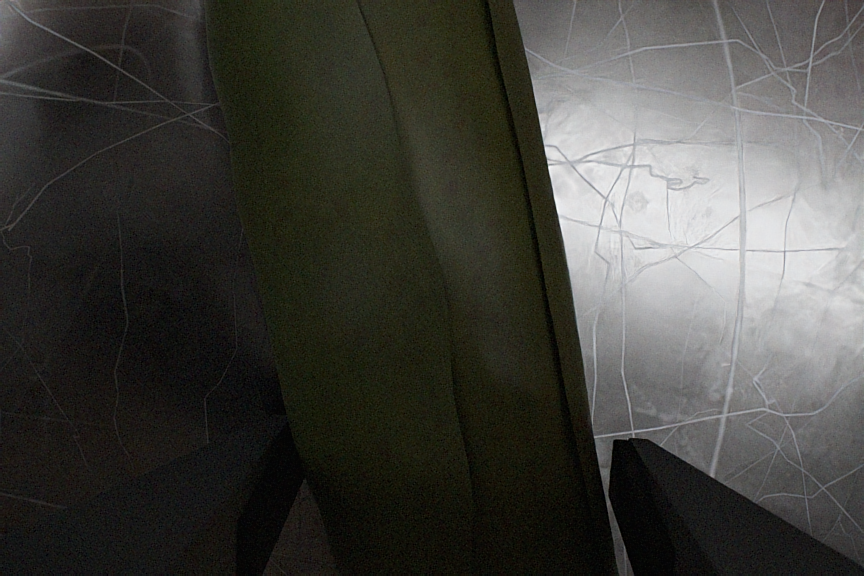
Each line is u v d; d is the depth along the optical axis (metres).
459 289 0.100
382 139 0.096
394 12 0.095
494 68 0.101
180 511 0.092
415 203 0.097
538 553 0.106
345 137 0.096
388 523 0.105
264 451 0.114
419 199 0.098
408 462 0.103
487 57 0.100
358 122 0.096
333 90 0.096
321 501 0.111
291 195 0.099
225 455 0.111
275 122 0.099
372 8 0.095
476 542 0.104
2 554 0.079
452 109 0.097
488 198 0.100
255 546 0.102
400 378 0.100
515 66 0.103
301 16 0.096
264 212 0.103
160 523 0.088
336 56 0.095
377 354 0.100
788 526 0.098
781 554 0.090
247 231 0.108
